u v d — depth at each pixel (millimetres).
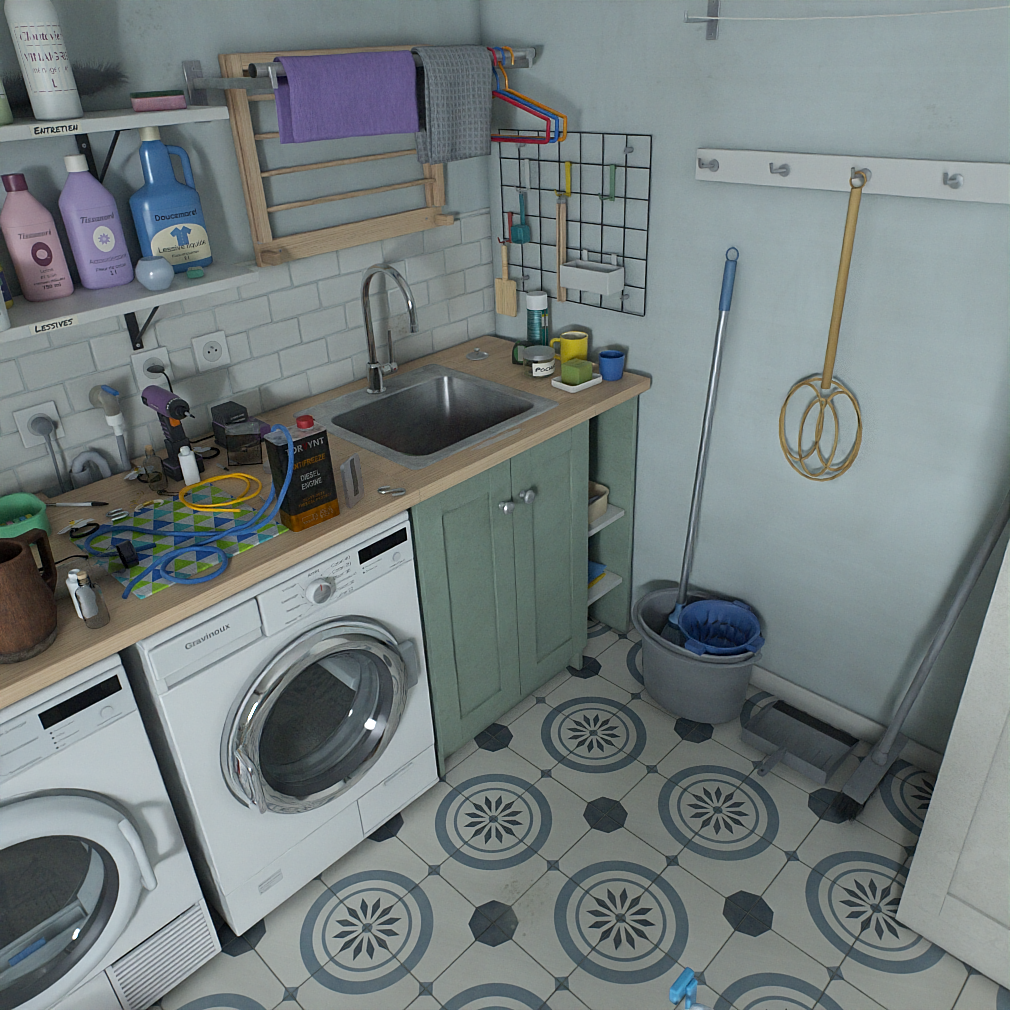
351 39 2027
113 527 1655
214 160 1881
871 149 1711
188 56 1772
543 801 2149
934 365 1786
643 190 2126
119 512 1717
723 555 2399
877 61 1642
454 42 2244
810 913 1845
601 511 2475
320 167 2033
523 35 2203
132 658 1525
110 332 1837
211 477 1862
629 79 2035
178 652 1483
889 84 1643
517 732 2368
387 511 1721
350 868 1999
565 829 2070
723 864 1963
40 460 1815
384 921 1874
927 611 2016
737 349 2110
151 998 1710
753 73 1820
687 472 2376
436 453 1913
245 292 2035
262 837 1789
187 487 1803
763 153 1854
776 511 2213
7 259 1649
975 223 1629
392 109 1797
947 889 1680
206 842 1685
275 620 1619
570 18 2085
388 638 1819
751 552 2324
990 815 1555
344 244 2172
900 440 1901
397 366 2286
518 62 2059
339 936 1847
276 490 1620
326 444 1604
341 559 1693
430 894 1928
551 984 1732
